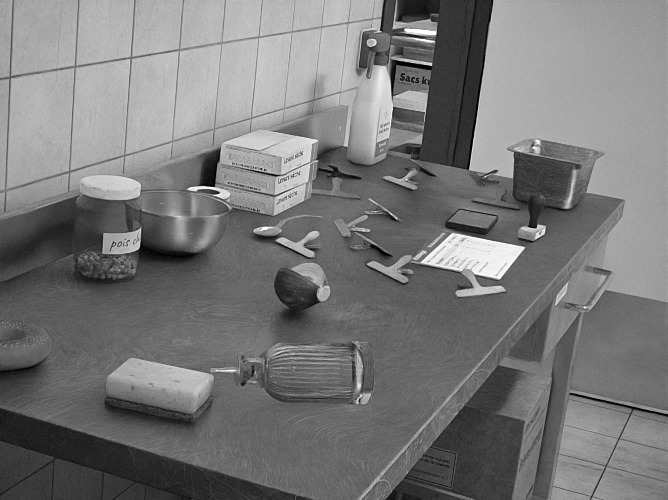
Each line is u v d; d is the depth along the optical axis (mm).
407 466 1331
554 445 2687
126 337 1523
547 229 2263
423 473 2503
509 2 3731
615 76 3682
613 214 2450
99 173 1892
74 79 1778
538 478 2717
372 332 1638
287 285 1651
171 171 2042
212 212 1932
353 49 2794
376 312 1715
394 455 1289
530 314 1827
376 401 1419
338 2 2653
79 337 1506
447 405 1447
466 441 2455
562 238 2213
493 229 2220
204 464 1223
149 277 1752
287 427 1326
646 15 3614
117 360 1450
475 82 3871
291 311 1681
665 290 3779
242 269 1835
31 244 1706
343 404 1401
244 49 2273
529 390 2551
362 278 1857
